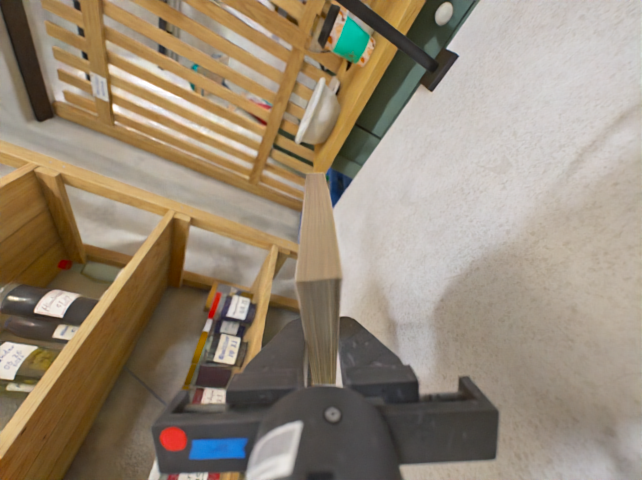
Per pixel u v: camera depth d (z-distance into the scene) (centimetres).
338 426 7.7
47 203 63.4
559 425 15.1
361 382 10.8
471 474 18.5
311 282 11.1
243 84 105.2
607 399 13.7
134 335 70.1
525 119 24.1
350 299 44.2
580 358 15.2
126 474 58.4
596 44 20.3
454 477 19.5
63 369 37.7
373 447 7.4
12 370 38.5
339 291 12.1
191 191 125.6
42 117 106.0
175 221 67.9
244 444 9.9
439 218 30.5
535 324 18.0
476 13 37.6
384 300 35.2
